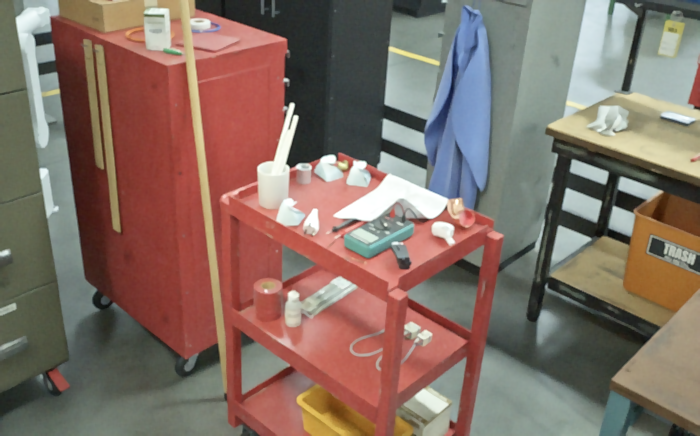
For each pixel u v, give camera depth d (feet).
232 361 7.283
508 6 9.452
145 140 7.686
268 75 7.968
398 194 6.746
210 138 7.685
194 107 7.248
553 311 10.565
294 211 6.200
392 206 6.162
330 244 5.927
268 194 6.342
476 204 10.800
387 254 5.867
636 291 9.714
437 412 7.068
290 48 12.620
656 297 9.543
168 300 8.445
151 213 8.083
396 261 5.783
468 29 9.563
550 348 9.822
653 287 9.522
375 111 13.503
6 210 7.201
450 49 10.266
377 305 7.295
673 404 3.740
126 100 7.697
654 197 9.747
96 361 9.121
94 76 7.949
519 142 10.290
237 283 6.922
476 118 9.883
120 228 8.624
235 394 7.493
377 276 5.436
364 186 6.900
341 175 7.031
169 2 8.274
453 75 10.071
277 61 7.992
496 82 9.925
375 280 5.463
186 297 8.247
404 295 5.408
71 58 8.230
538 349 9.790
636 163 8.413
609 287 9.857
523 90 9.842
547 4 9.498
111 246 9.024
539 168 11.066
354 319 7.075
